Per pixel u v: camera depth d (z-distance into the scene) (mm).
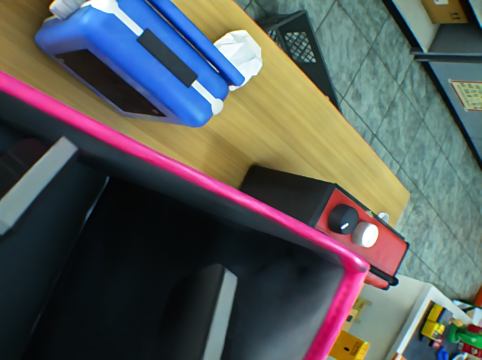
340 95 2018
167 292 294
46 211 381
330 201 445
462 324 1892
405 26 2177
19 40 347
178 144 465
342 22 1936
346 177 648
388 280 531
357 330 1729
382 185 712
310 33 1605
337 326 208
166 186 244
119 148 126
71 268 388
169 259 308
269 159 547
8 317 373
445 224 2991
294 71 544
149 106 333
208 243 287
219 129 493
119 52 278
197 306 125
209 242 287
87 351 323
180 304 132
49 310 382
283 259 246
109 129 120
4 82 100
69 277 384
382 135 2284
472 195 3205
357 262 204
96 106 403
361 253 500
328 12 1870
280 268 245
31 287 382
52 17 330
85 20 263
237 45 439
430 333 1612
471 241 3390
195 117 323
